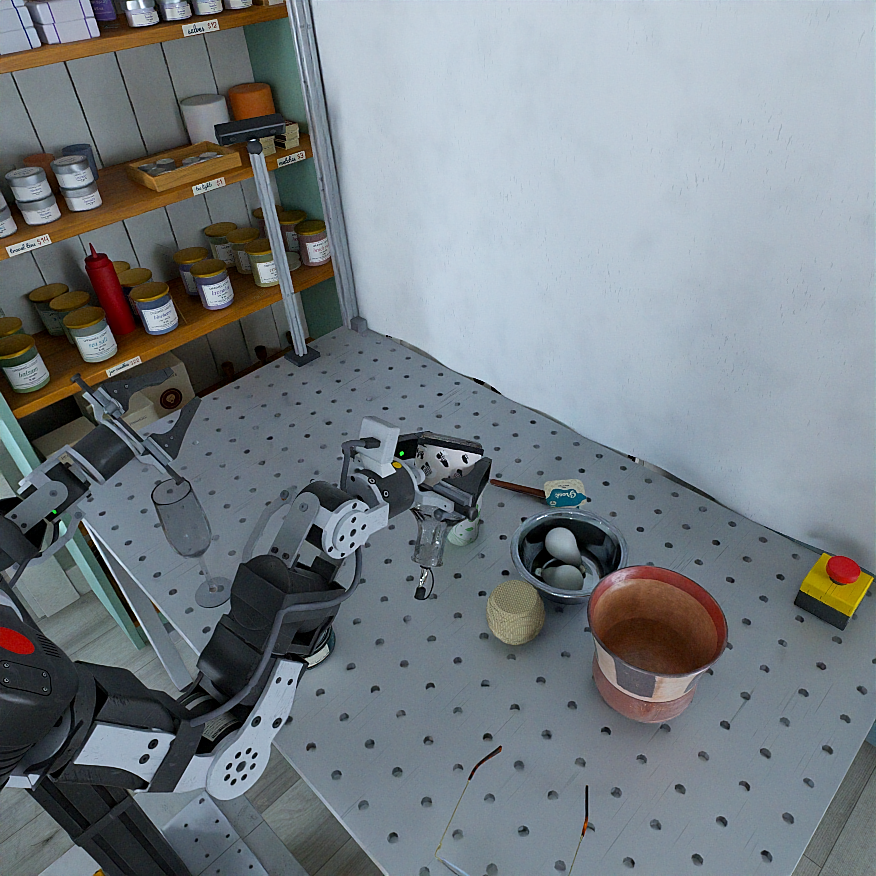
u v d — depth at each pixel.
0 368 1.488
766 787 0.793
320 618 0.629
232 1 1.365
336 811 0.800
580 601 0.983
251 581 0.593
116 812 0.756
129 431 0.857
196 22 1.304
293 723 0.887
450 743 0.855
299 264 1.802
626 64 0.893
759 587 1.007
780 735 0.838
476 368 1.447
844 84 0.739
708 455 1.121
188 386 1.770
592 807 0.787
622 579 0.863
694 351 1.045
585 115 0.978
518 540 1.020
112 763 0.492
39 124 1.438
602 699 0.888
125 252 1.671
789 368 0.937
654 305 1.051
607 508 1.148
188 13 1.312
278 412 1.412
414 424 1.355
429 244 1.357
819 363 0.905
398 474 0.677
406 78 1.190
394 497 0.665
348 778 0.829
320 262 1.776
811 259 0.849
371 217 1.443
